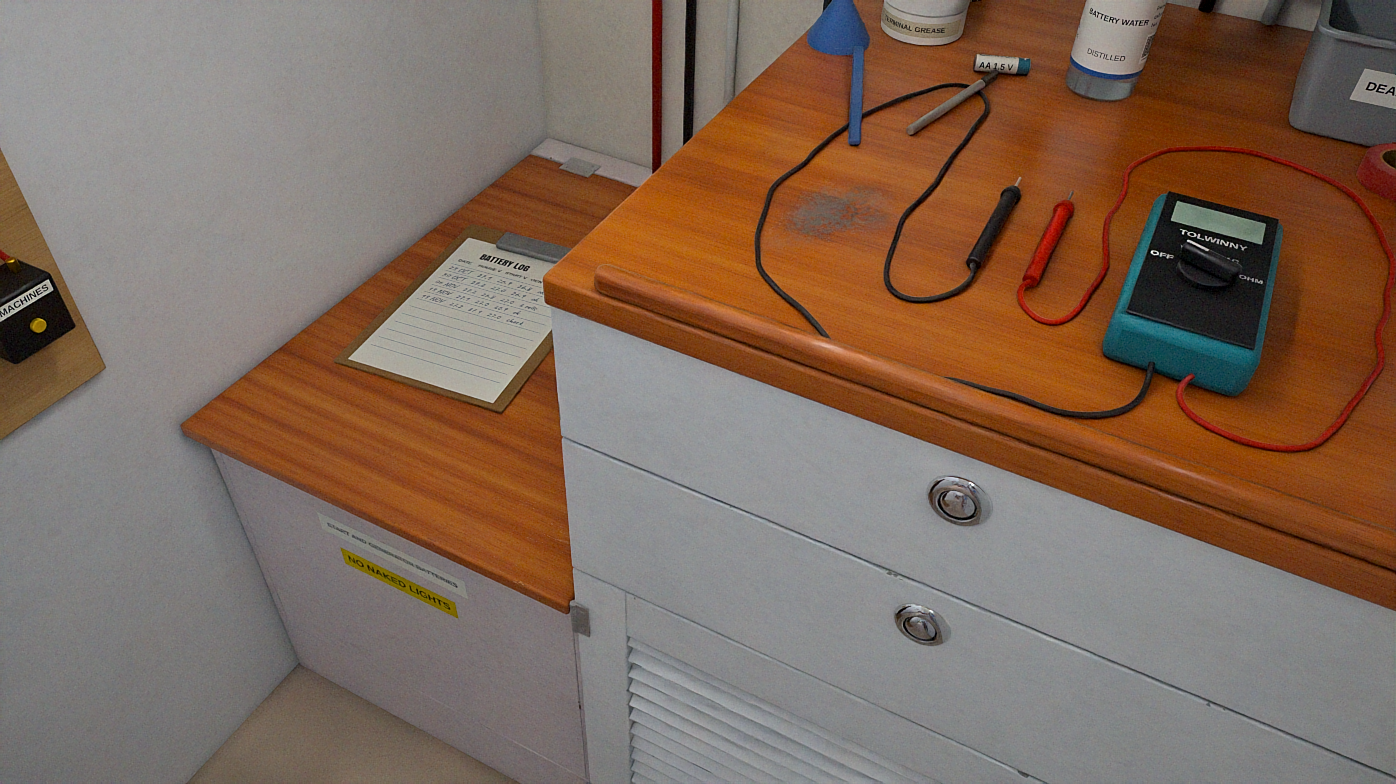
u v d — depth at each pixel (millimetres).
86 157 930
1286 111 915
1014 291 710
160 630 1212
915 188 804
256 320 1182
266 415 1138
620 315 693
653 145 1493
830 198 788
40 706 1093
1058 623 683
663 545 842
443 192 1415
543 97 1558
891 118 886
